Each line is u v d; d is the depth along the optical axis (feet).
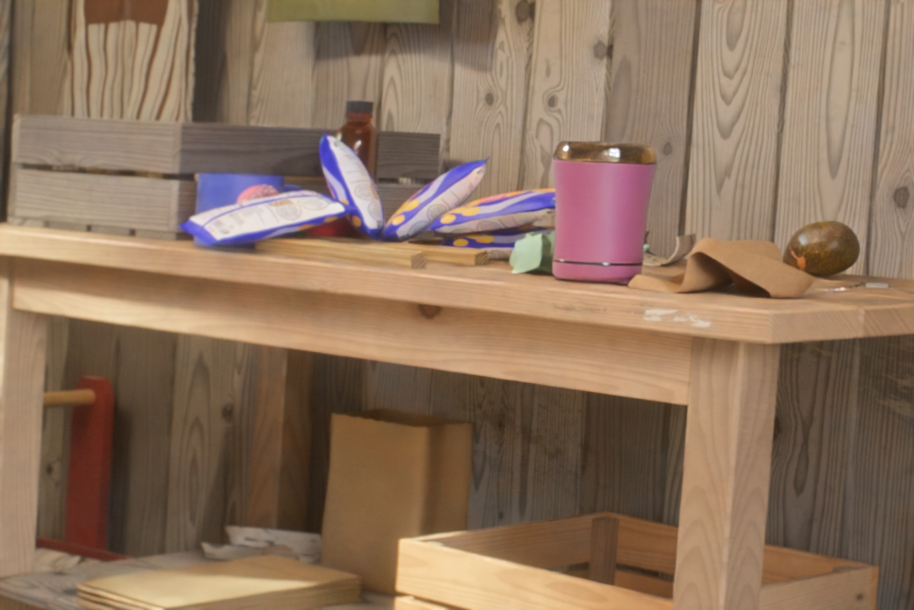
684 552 6.087
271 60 9.654
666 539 7.724
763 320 5.780
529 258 6.811
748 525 6.061
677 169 8.185
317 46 9.483
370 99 9.250
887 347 7.593
